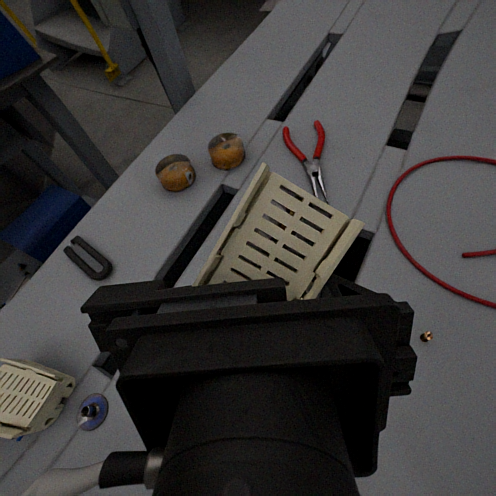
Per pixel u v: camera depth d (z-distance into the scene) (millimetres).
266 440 68
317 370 99
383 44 641
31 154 1133
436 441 292
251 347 92
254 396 79
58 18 2371
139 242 470
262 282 119
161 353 95
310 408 81
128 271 446
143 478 95
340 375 111
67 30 2287
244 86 638
